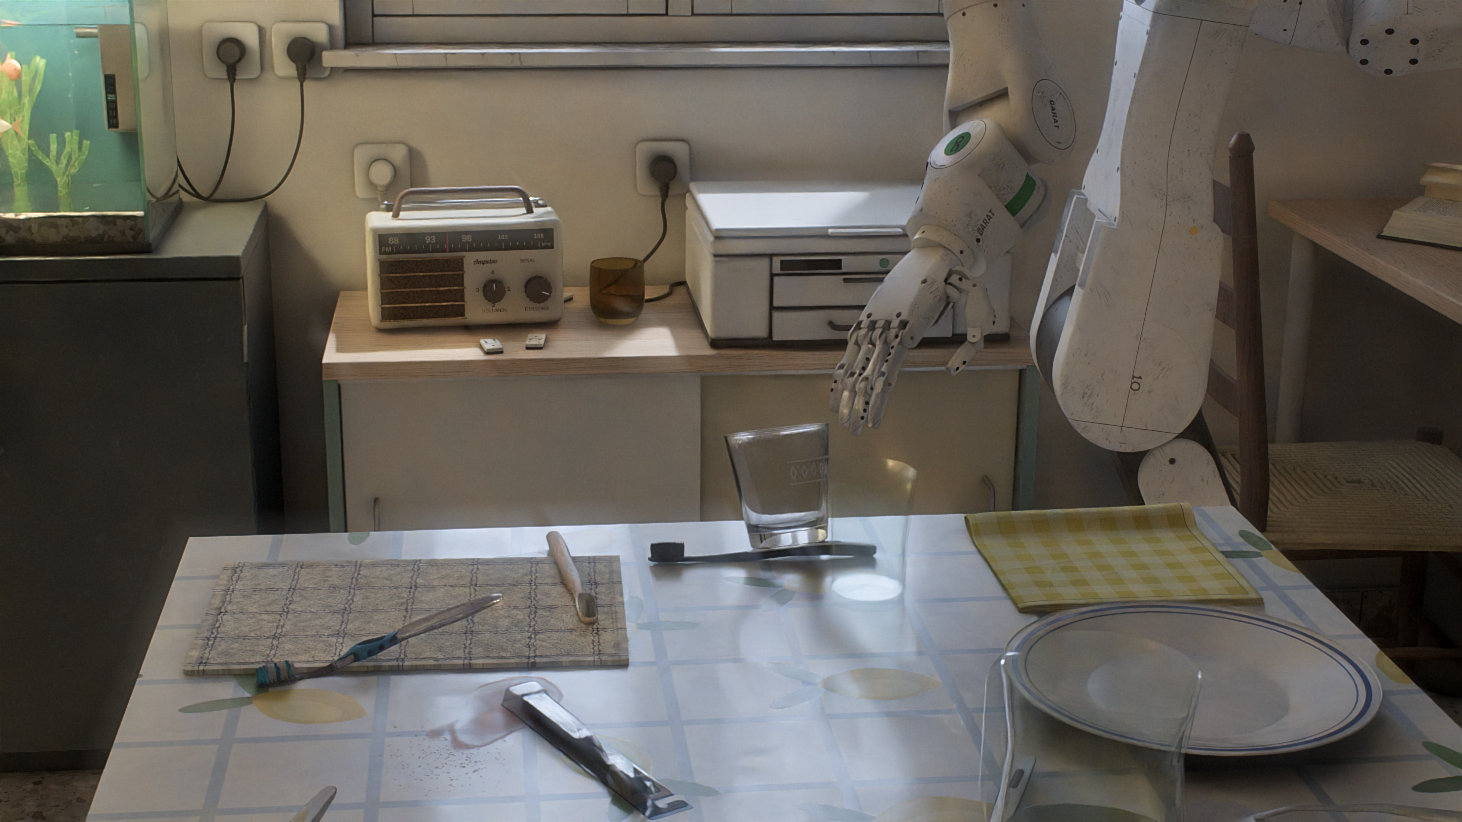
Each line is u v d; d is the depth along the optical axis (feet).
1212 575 5.512
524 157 10.277
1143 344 7.043
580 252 10.450
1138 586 5.439
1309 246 10.564
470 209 9.732
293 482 10.628
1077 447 11.075
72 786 9.622
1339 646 4.926
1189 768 4.474
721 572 5.541
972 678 4.909
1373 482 9.416
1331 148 10.750
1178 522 5.865
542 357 9.189
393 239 9.408
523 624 5.155
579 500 9.437
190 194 10.033
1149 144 6.995
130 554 9.330
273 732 4.594
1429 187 10.096
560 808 4.273
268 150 10.121
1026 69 6.032
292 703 4.737
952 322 9.448
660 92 10.261
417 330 9.603
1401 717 4.727
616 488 9.441
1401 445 9.943
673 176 10.276
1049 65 6.124
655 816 4.243
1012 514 5.847
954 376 9.545
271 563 5.530
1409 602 10.269
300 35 9.943
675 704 4.755
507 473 9.359
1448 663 10.655
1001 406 9.615
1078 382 7.077
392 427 9.234
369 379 9.141
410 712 4.699
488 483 9.363
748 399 9.462
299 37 9.971
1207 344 7.051
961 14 6.139
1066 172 10.622
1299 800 4.339
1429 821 4.256
